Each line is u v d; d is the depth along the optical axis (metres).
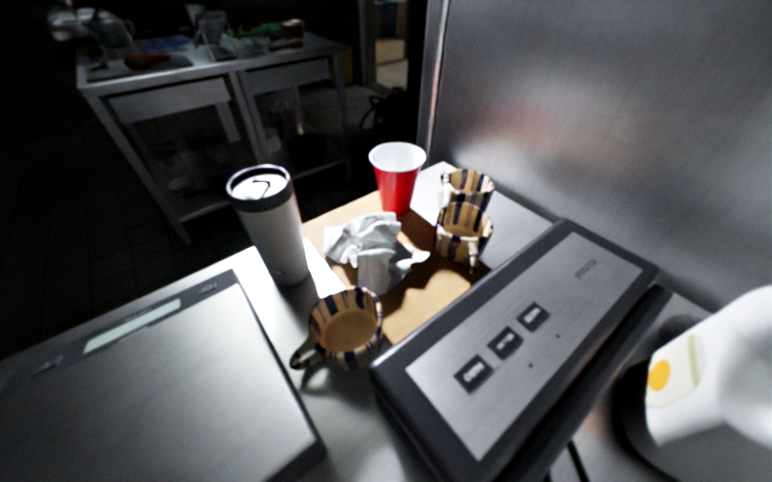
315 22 3.716
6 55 2.445
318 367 0.372
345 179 2.277
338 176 2.308
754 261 0.381
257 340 0.320
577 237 0.416
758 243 0.372
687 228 0.422
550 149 0.529
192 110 3.281
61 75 2.686
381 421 0.329
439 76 0.671
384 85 3.853
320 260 0.501
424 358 0.294
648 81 0.389
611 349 0.311
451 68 0.623
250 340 0.320
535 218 0.576
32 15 2.414
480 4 0.519
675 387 0.264
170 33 3.888
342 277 0.469
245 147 2.263
